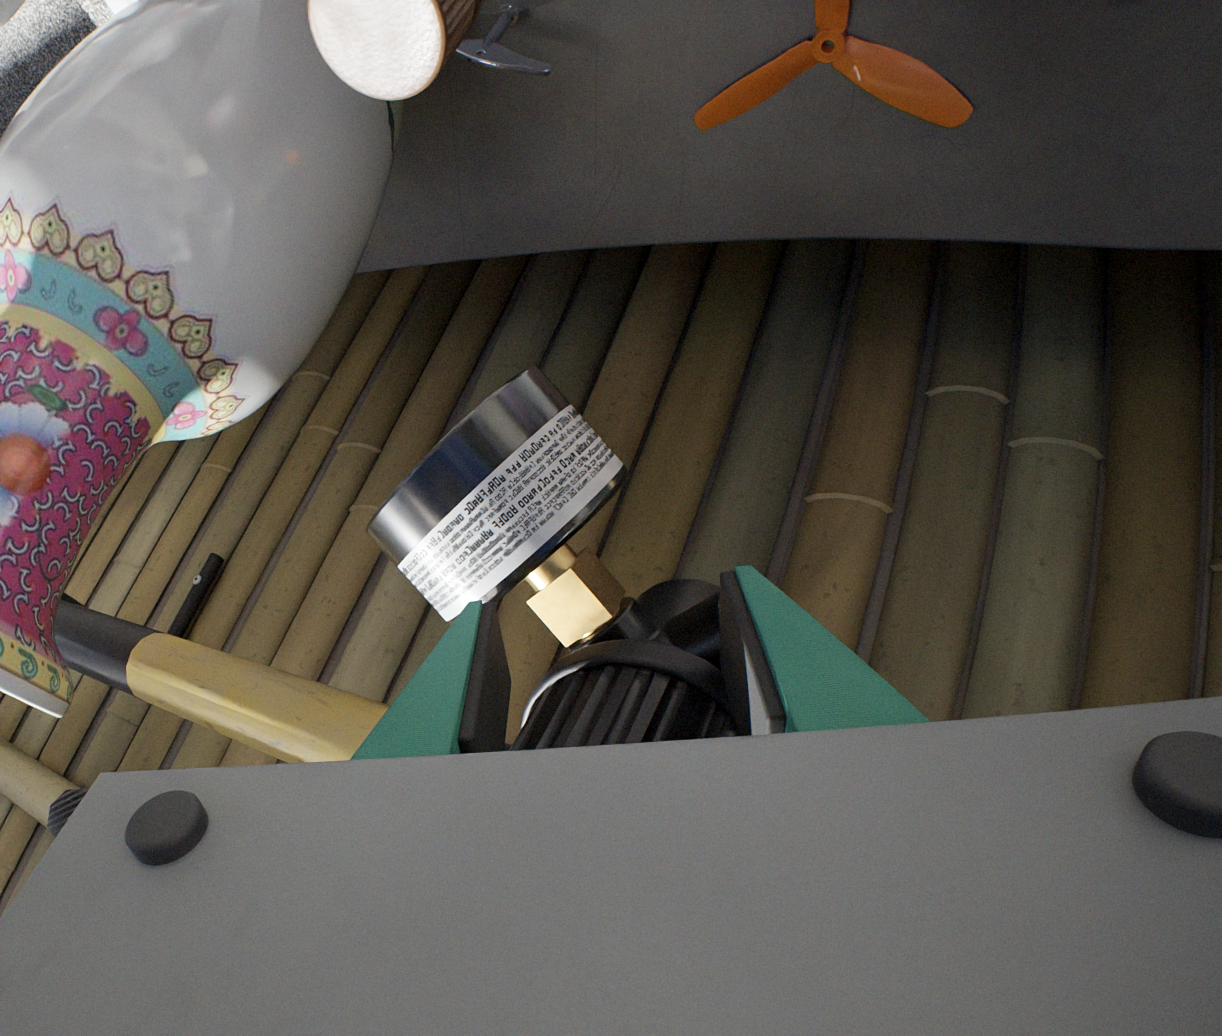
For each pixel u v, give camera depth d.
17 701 0.597
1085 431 0.274
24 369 0.225
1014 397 0.303
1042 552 0.267
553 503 0.104
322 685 0.266
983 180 0.230
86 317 0.223
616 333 0.447
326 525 0.495
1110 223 0.214
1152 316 0.269
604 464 0.108
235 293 0.229
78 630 0.341
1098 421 0.275
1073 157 0.203
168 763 0.489
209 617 0.516
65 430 0.231
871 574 0.309
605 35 0.257
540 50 0.276
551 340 0.472
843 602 0.307
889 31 0.203
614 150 0.305
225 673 0.281
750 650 0.078
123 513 0.631
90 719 0.544
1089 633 0.254
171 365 0.240
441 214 0.387
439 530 0.110
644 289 0.438
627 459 0.399
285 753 0.260
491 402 0.103
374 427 0.511
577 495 0.104
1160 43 0.165
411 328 0.536
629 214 0.333
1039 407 0.288
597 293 0.458
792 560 0.331
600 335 0.445
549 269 0.488
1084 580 0.258
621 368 0.419
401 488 0.110
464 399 0.490
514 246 0.385
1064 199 0.217
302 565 0.489
